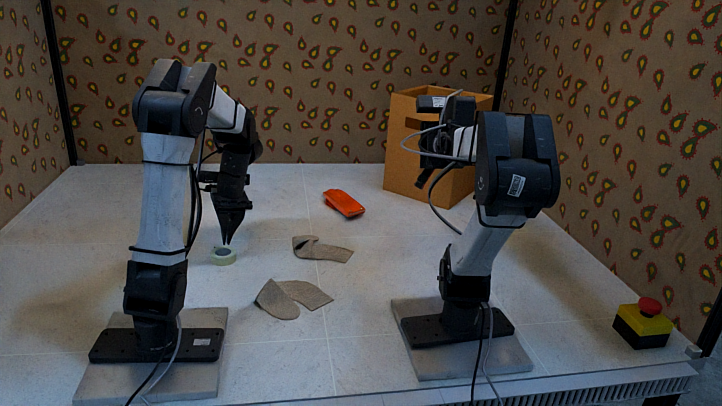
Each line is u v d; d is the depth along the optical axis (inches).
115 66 54.80
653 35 37.44
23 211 46.21
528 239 47.71
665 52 36.29
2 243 40.53
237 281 37.86
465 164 26.11
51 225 44.04
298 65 58.39
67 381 27.28
